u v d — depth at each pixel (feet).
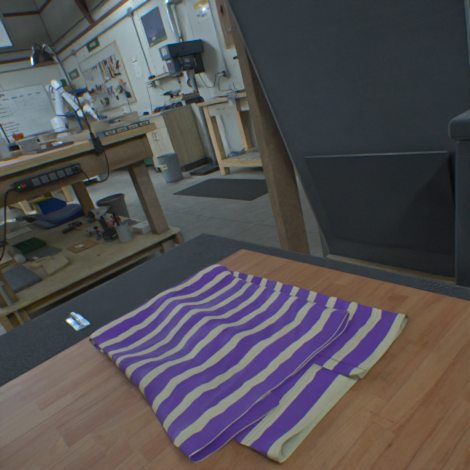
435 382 1.151
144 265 2.602
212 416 1.185
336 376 1.248
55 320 2.160
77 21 22.942
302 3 2.332
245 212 10.938
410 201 2.817
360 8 2.138
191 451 1.085
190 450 1.088
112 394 1.454
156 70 19.531
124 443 1.223
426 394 1.120
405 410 1.089
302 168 3.377
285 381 1.282
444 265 3.090
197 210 12.332
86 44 23.271
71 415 1.402
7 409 1.523
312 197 3.568
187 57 15.959
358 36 2.253
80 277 7.154
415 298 1.548
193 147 19.375
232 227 10.034
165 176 17.562
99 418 1.353
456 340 1.286
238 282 1.946
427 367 1.211
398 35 2.108
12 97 25.964
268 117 3.299
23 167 6.067
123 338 1.722
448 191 2.551
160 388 1.337
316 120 2.898
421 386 1.150
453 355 1.230
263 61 2.831
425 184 2.628
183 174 18.889
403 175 2.692
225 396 1.254
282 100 2.977
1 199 6.095
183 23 16.502
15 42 25.492
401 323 1.417
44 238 10.409
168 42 17.813
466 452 0.941
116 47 21.013
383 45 2.197
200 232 10.282
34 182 6.254
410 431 1.026
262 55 2.799
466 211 1.902
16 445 1.330
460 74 2.045
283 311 1.624
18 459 1.268
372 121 2.591
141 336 1.722
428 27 1.988
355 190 3.099
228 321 1.638
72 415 1.401
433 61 2.086
